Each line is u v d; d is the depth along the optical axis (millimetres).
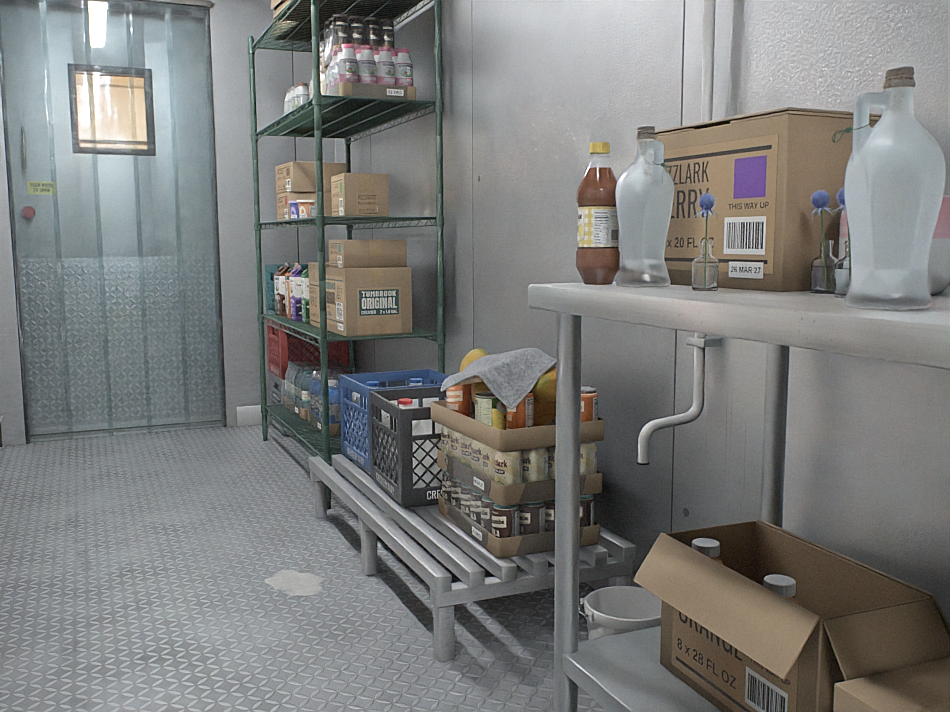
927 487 1464
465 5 3046
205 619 2268
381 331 3262
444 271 3360
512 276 2831
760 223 1260
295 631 2196
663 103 2059
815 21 1627
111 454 4031
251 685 1930
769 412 1670
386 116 3558
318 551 2760
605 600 2020
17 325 4182
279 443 4233
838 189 1257
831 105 1604
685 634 1426
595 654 1538
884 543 1551
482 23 2930
